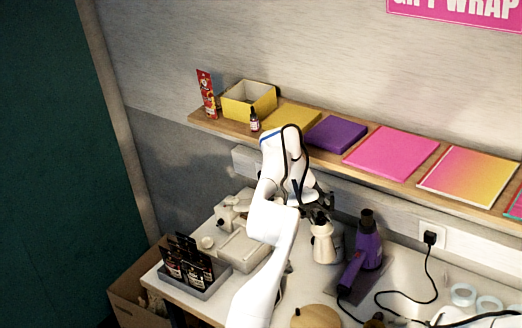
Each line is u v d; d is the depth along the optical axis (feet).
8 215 7.757
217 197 8.739
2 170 7.516
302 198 5.488
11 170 7.613
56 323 8.878
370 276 6.571
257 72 6.895
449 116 5.638
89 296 9.241
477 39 5.078
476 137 5.578
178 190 9.300
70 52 7.805
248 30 6.639
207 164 8.459
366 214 6.376
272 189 4.756
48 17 7.429
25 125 7.591
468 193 5.109
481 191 5.108
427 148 5.680
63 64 7.774
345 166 5.670
